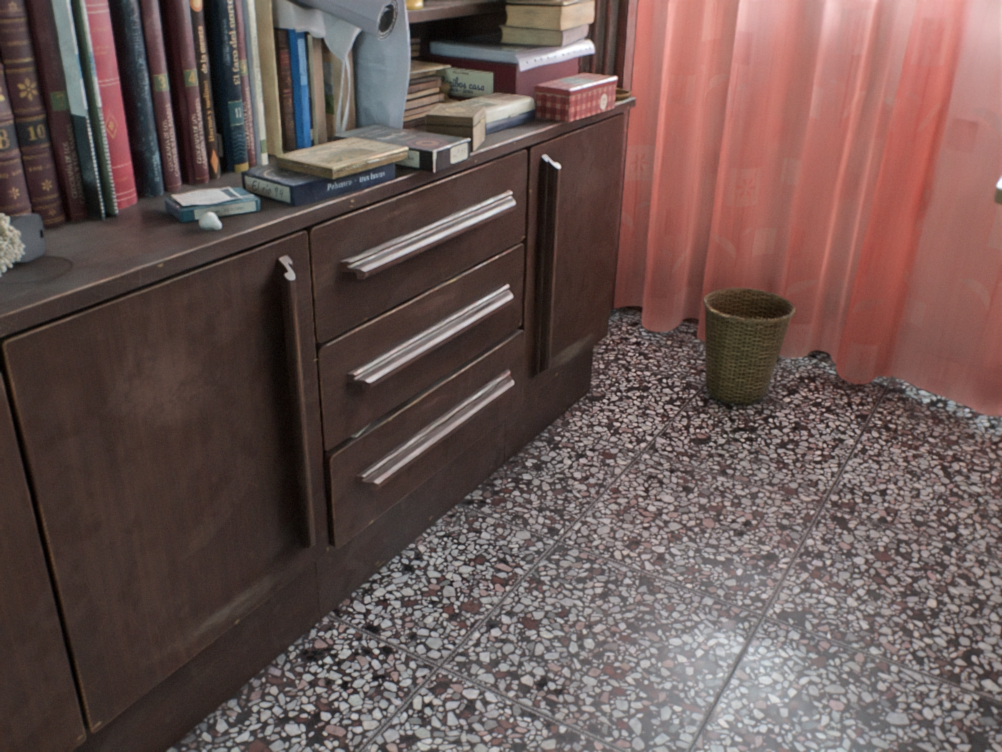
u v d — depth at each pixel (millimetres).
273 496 1360
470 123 1551
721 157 2424
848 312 2423
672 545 1821
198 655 1359
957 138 2152
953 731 1420
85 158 1166
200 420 1197
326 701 1444
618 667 1524
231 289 1187
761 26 2235
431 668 1512
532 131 1730
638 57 2488
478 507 1921
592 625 1612
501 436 2026
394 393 1564
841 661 1548
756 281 2581
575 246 2026
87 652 1132
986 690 1497
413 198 1474
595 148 1991
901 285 2353
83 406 1039
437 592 1680
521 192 1764
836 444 2185
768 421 2276
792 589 1710
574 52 1993
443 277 1605
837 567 1771
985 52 2053
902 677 1518
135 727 1284
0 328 919
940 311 2293
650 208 2679
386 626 1598
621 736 1396
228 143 1400
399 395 1578
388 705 1440
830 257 2453
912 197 2212
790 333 2502
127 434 1102
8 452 973
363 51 1607
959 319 2270
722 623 1624
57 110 1126
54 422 1012
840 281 2474
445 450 1743
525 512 1909
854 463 2110
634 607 1656
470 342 1739
